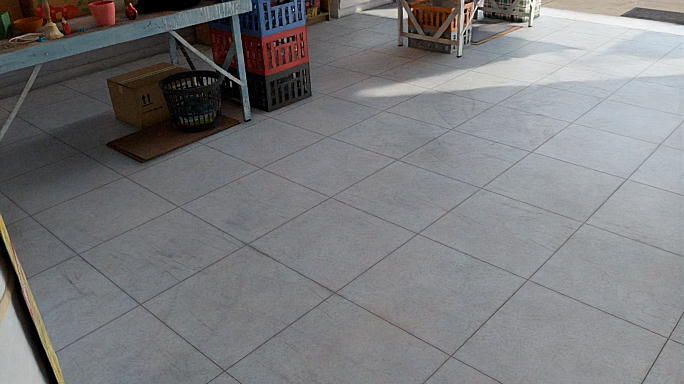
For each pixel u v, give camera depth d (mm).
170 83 3211
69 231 2342
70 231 2341
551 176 2568
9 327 793
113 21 2587
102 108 3585
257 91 3463
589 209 2316
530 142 2883
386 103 3431
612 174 2560
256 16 3232
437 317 1808
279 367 1655
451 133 3016
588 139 2886
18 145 3142
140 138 3102
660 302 1815
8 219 2447
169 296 1954
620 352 1641
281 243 2203
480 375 1595
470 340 1715
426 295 1903
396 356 1673
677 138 2855
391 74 3897
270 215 2384
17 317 829
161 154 2938
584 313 1790
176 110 3075
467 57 4164
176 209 2459
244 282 2004
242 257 2134
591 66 3886
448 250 2116
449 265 2038
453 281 1960
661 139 2853
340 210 2394
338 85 3748
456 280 1963
